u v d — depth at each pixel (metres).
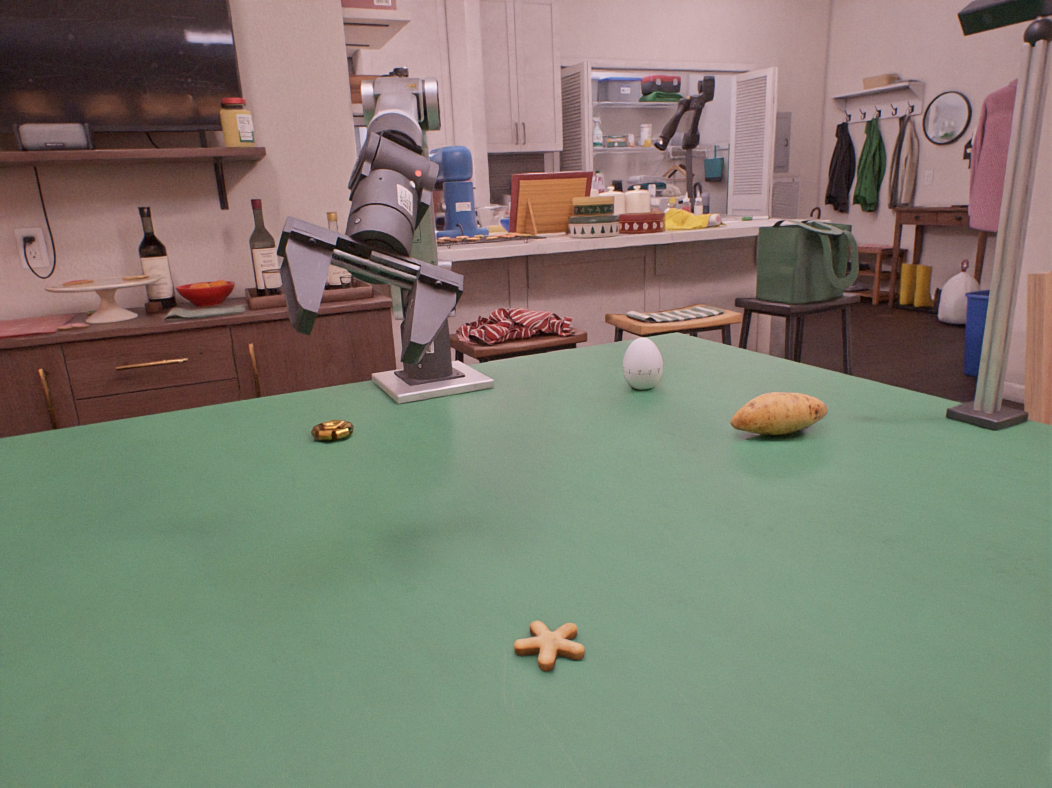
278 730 0.389
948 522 0.583
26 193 1.999
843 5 6.244
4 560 0.596
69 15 1.834
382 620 0.485
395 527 0.622
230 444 0.859
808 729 0.371
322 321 2.001
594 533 0.593
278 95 2.197
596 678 0.418
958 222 5.258
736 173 6.365
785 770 0.346
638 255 2.945
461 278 0.591
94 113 1.904
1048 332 1.443
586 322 2.926
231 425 0.933
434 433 0.863
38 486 0.755
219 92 2.010
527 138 5.173
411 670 0.433
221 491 0.718
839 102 6.322
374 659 0.445
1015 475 0.665
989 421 0.785
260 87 2.172
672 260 3.018
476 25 4.467
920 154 5.781
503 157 5.467
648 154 7.074
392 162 0.635
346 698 0.411
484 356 2.083
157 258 2.051
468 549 0.577
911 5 5.661
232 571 0.560
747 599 0.489
